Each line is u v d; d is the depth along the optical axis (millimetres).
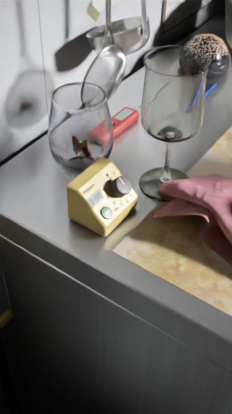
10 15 652
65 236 629
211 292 569
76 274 631
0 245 714
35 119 784
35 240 644
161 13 979
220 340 528
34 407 1060
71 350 774
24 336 860
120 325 638
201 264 599
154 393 689
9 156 768
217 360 552
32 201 676
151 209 669
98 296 629
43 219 651
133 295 579
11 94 715
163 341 597
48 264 661
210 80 933
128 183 633
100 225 614
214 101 878
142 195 690
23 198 680
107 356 711
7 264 736
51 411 1006
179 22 1050
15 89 718
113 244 621
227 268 596
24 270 713
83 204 610
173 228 643
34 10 684
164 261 601
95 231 627
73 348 766
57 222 647
